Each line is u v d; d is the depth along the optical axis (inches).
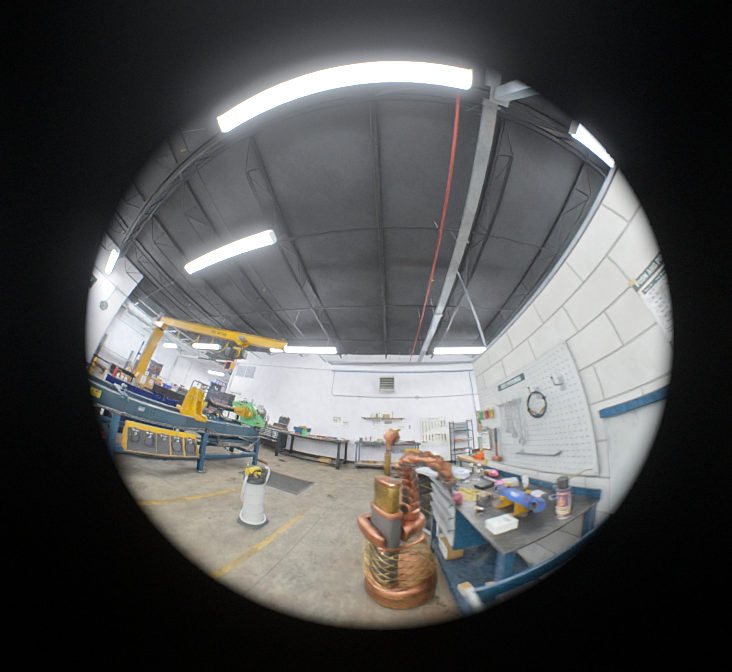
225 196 64.47
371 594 13.27
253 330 221.17
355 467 170.33
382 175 70.20
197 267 76.20
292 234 102.39
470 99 24.22
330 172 66.80
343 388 256.15
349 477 133.07
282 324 205.51
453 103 28.32
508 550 8.11
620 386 10.86
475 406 225.58
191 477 43.69
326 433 219.20
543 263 102.56
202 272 118.44
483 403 61.33
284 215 88.36
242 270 126.23
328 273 134.90
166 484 25.08
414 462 32.94
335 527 49.33
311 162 59.78
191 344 293.07
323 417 232.26
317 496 81.29
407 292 153.59
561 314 26.30
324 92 20.38
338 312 184.11
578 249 18.43
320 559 26.66
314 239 107.45
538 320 34.38
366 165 64.80
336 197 80.94
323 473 135.15
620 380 11.04
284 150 50.75
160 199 39.45
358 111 37.85
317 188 74.80
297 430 194.30
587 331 19.22
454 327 201.87
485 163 44.39
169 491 22.84
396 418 220.76
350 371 268.54
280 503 60.36
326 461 168.46
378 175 69.09
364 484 116.56
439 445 200.53
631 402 7.24
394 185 74.89
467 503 25.92
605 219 9.88
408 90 25.94
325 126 43.15
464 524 24.07
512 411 40.61
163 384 146.98
